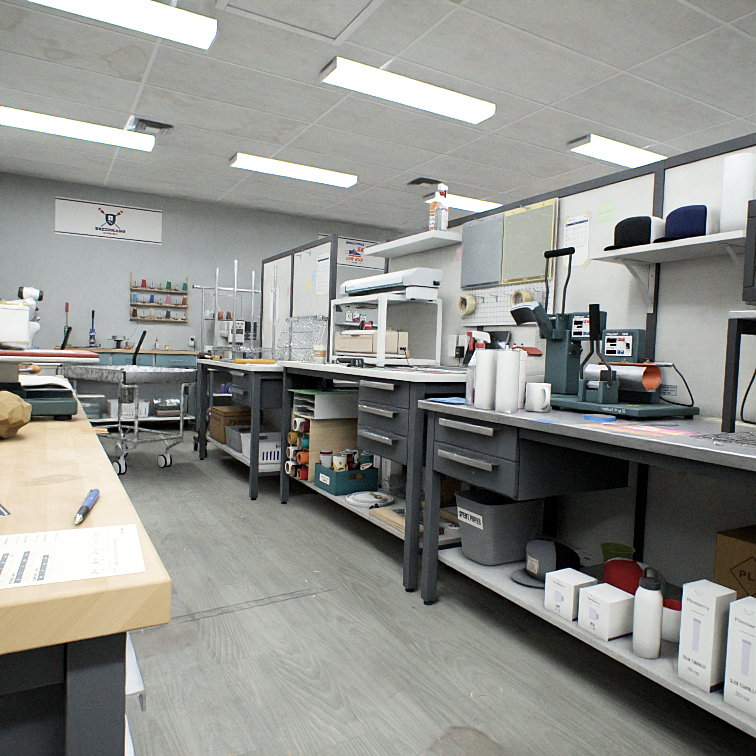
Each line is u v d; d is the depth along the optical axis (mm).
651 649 1548
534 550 2059
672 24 2976
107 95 4092
